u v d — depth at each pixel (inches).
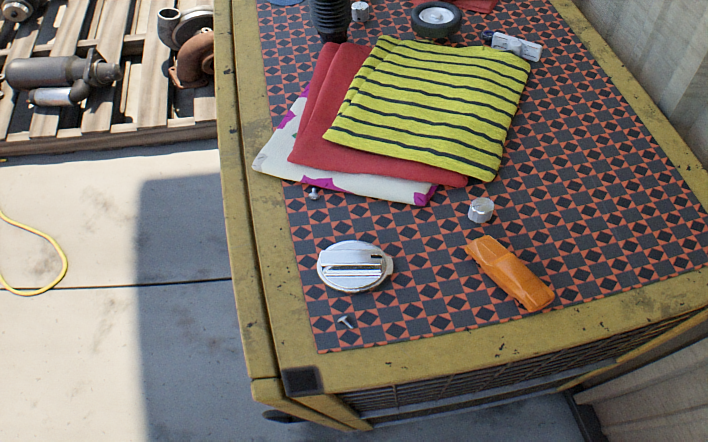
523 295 17.22
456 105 24.59
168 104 73.26
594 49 29.38
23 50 75.80
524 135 24.53
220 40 30.81
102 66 66.82
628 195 21.61
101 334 45.74
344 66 26.93
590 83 27.18
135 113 72.38
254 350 16.59
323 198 21.76
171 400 40.43
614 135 24.37
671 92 25.14
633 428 31.51
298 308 17.66
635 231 20.11
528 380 27.12
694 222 20.24
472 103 24.68
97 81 66.81
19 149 63.50
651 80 28.81
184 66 68.00
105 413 38.22
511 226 20.61
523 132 24.68
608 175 22.53
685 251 19.14
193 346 45.79
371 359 16.03
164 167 65.07
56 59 66.85
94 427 36.70
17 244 53.74
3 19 81.92
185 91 76.17
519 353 16.12
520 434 38.44
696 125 25.39
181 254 55.00
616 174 22.55
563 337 16.56
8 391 38.29
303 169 22.21
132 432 36.89
